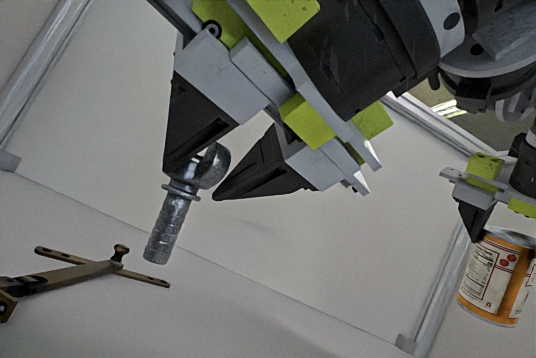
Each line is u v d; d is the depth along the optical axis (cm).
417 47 13.2
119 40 75.1
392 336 90.5
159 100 77.0
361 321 88.3
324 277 86.0
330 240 86.6
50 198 62.4
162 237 19.9
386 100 89.5
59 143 71.9
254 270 81.7
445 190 95.3
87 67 73.5
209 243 79.2
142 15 76.4
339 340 63.0
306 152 18.2
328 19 13.7
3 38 60.0
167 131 16.3
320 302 85.7
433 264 93.9
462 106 21.6
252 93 14.8
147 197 76.0
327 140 16.2
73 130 72.6
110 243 51.9
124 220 74.8
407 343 87.2
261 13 11.9
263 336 43.6
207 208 79.2
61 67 72.2
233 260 80.5
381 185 90.4
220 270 74.1
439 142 95.1
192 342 31.6
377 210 90.0
